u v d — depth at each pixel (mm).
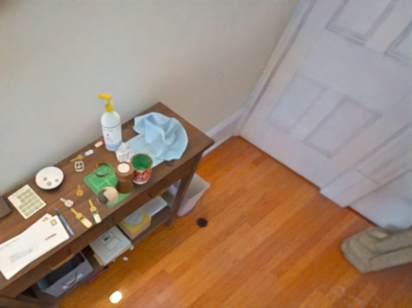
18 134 746
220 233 1574
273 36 1282
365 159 1355
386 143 1256
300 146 1611
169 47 878
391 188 1353
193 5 812
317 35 1227
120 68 808
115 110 935
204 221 1619
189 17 838
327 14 1152
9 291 774
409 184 1279
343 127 1374
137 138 923
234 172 1790
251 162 1821
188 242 1559
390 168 1290
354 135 1350
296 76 1406
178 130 880
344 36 1152
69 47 654
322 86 1334
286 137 1649
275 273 1436
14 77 622
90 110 856
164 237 1586
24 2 526
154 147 875
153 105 1006
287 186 1703
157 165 860
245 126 1847
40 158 873
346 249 1434
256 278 1429
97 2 618
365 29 1088
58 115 787
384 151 1267
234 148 1894
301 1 1186
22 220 791
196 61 1032
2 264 716
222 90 1361
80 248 885
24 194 838
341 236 1514
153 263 1510
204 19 888
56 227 761
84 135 927
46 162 906
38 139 806
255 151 1866
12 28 546
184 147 864
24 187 852
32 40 587
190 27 873
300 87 1427
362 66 1161
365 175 1396
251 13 1032
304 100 1449
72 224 772
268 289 1397
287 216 1599
